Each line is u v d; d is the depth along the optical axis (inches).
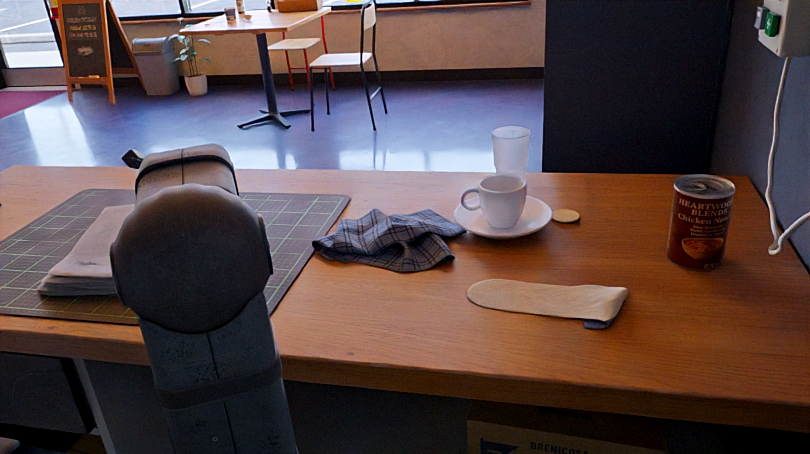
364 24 166.78
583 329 31.85
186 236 14.96
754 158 45.63
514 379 29.18
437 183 49.73
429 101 198.29
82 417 38.14
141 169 19.50
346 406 53.71
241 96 222.98
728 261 36.33
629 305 33.34
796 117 37.86
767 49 43.62
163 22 232.30
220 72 237.88
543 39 205.68
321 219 45.41
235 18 181.91
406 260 38.37
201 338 15.89
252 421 17.15
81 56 229.42
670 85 56.22
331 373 31.67
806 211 35.84
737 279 34.65
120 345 34.39
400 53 218.70
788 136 39.06
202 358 16.09
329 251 40.49
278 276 38.76
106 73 226.85
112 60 239.86
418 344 31.86
